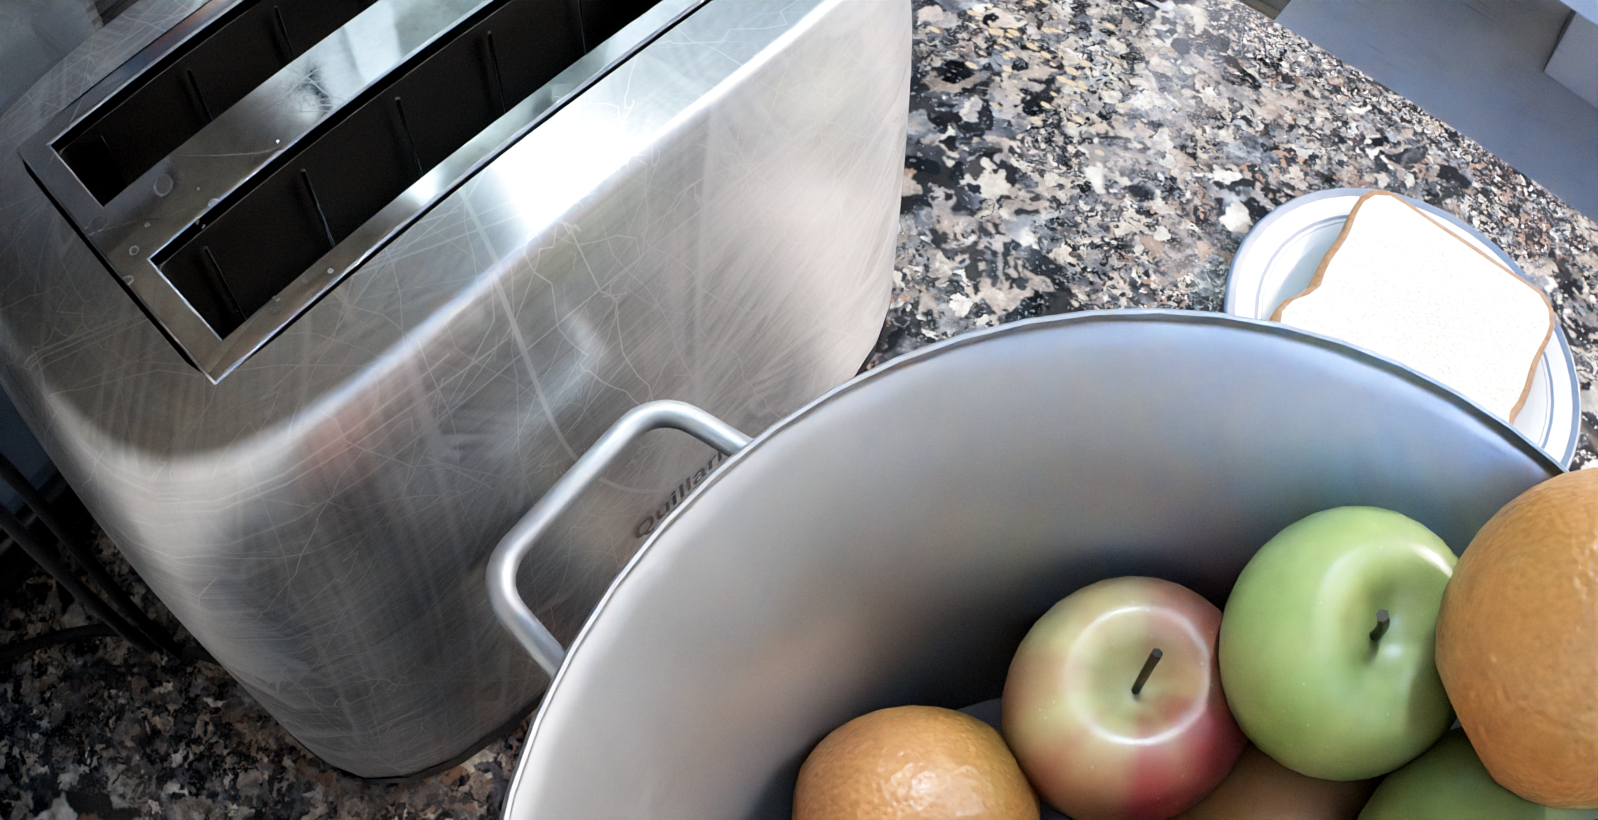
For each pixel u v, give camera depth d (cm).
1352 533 28.5
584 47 32.7
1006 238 49.9
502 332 25.8
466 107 30.8
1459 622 24.4
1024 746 32.8
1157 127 53.5
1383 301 45.7
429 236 25.4
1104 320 29.9
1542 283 50.0
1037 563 35.4
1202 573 35.4
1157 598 32.9
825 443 28.8
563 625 36.4
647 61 28.1
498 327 25.6
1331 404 30.4
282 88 27.5
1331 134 53.9
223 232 26.4
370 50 28.1
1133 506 34.0
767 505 28.6
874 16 31.0
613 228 27.0
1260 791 31.5
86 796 36.9
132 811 36.8
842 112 31.8
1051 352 30.0
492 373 26.2
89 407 23.1
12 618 40.0
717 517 27.6
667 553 26.9
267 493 23.5
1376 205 48.2
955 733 33.2
